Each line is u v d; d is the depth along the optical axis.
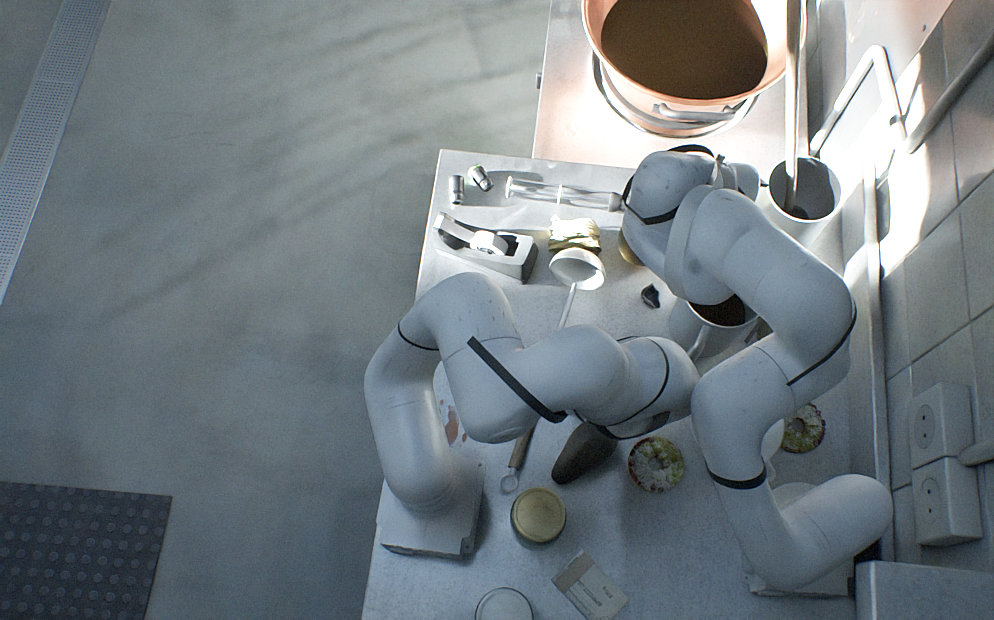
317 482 2.050
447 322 0.807
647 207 0.947
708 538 1.174
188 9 2.574
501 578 1.151
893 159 1.232
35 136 2.399
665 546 1.169
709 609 1.139
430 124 2.432
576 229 1.305
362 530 2.010
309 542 1.998
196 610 1.939
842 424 1.236
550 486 1.198
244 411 2.113
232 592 1.955
